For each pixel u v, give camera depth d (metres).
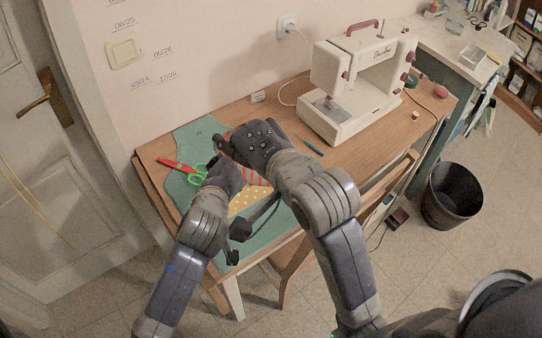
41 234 0.953
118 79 0.707
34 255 0.981
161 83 0.804
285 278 0.969
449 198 1.659
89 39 0.584
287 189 0.371
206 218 0.443
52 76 0.659
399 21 1.264
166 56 0.757
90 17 0.550
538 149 1.976
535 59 1.936
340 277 0.352
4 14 0.458
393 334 0.267
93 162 0.941
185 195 0.781
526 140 2.045
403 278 1.374
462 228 1.537
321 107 0.888
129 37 0.642
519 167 1.838
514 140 2.037
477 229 1.523
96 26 0.575
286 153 0.414
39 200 0.867
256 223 0.733
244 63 0.946
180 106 0.901
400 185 1.573
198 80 0.880
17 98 0.620
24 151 0.725
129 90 0.750
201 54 0.823
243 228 0.367
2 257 0.863
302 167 0.384
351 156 0.871
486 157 1.903
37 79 0.635
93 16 0.554
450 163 1.556
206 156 0.866
